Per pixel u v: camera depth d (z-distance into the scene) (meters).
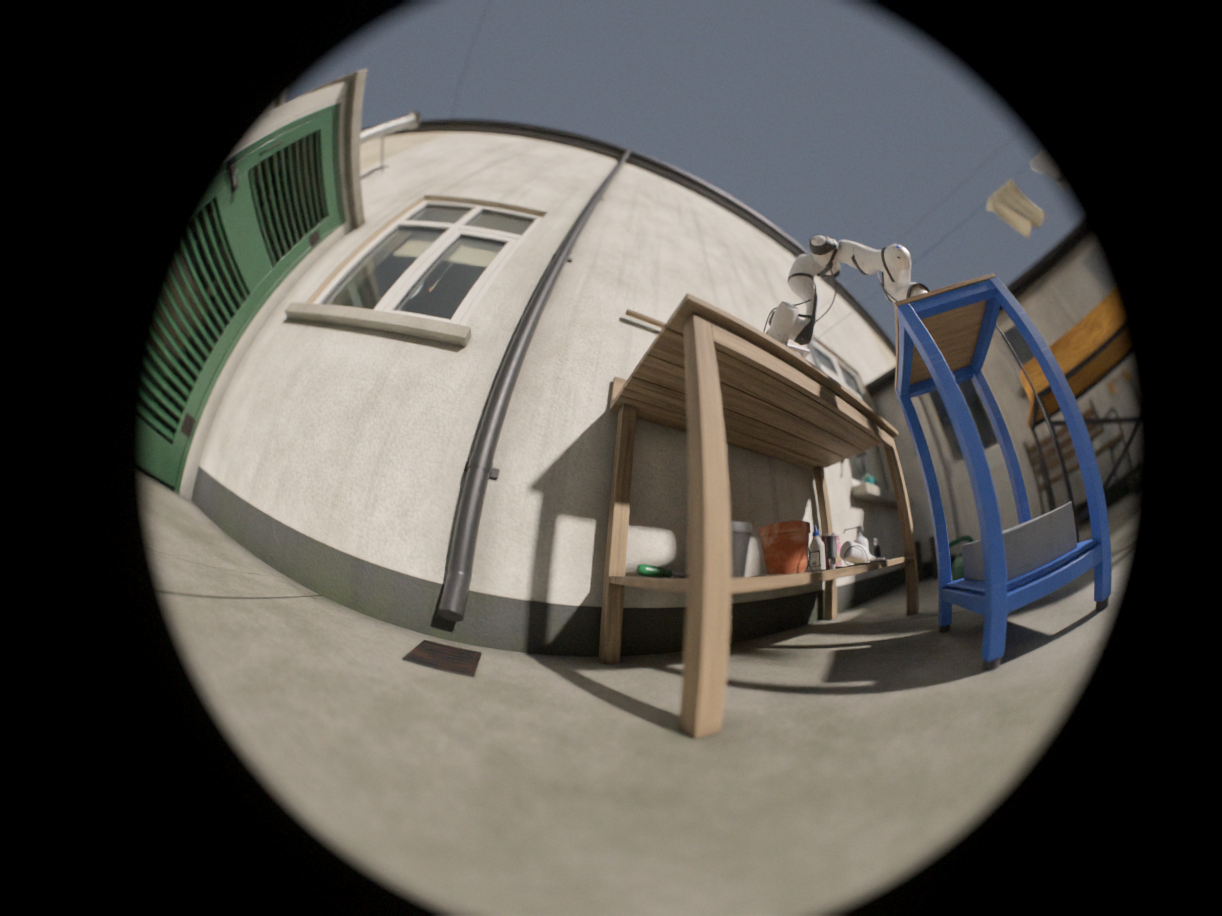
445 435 0.777
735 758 0.213
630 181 2.311
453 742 0.177
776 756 0.198
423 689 0.275
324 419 0.578
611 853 0.065
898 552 1.763
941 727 0.095
